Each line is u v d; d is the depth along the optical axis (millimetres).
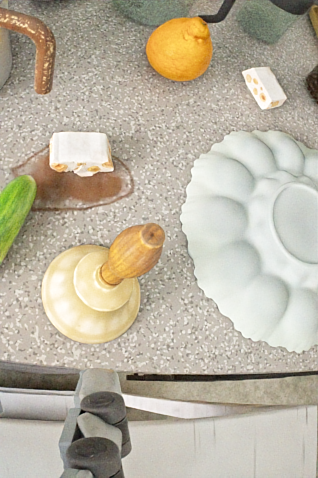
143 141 414
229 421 319
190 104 448
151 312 365
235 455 311
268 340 388
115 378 134
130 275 236
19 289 334
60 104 397
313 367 400
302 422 339
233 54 499
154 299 369
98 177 386
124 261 224
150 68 447
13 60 396
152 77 444
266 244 394
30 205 336
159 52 406
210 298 386
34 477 259
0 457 256
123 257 223
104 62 430
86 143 366
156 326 362
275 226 400
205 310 381
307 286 403
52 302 330
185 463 297
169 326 366
